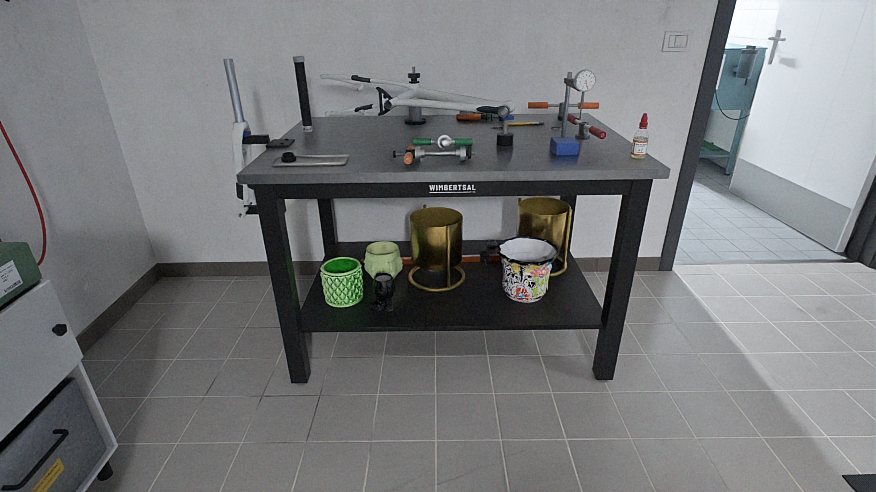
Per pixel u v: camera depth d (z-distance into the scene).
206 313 2.199
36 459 1.160
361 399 1.701
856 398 1.673
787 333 2.008
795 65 2.882
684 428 1.565
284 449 1.511
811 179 2.788
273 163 1.442
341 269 1.877
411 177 1.371
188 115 2.145
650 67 2.056
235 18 1.969
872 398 1.672
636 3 1.945
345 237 2.418
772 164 3.092
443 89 2.095
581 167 1.384
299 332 1.665
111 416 1.645
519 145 1.614
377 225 2.388
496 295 1.856
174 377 1.816
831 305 2.190
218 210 2.351
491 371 1.823
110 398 1.722
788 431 1.548
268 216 1.458
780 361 1.852
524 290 1.771
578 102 1.930
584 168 1.375
